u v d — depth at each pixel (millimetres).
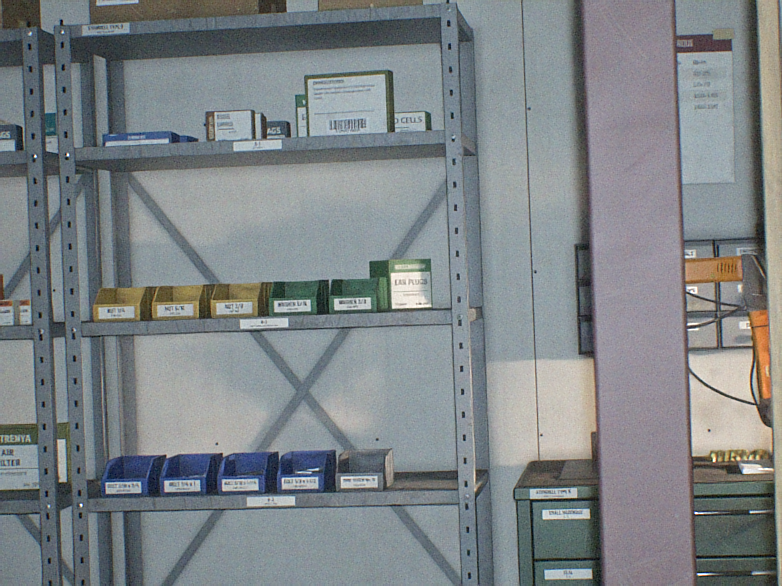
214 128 4266
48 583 4238
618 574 1965
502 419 4564
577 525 3956
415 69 4584
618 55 1961
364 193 4603
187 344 4663
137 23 4205
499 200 4560
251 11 4222
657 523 1960
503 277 4561
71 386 4227
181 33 4222
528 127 4551
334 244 4614
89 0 4284
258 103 4635
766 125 1885
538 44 4546
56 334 4303
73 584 4699
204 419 4659
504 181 4559
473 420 4558
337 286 4288
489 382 4567
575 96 4535
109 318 4234
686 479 1956
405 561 4597
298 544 4631
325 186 4615
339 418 4615
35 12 4557
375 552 4607
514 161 4555
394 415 4598
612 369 1965
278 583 4638
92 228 4676
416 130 4346
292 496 4167
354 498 4150
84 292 4696
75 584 4230
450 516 4582
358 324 4146
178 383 4667
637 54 1959
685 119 4499
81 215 4695
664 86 1955
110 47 4412
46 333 4233
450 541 4583
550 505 3963
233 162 4469
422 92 4583
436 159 4579
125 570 4638
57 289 4705
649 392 1960
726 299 4424
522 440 4558
